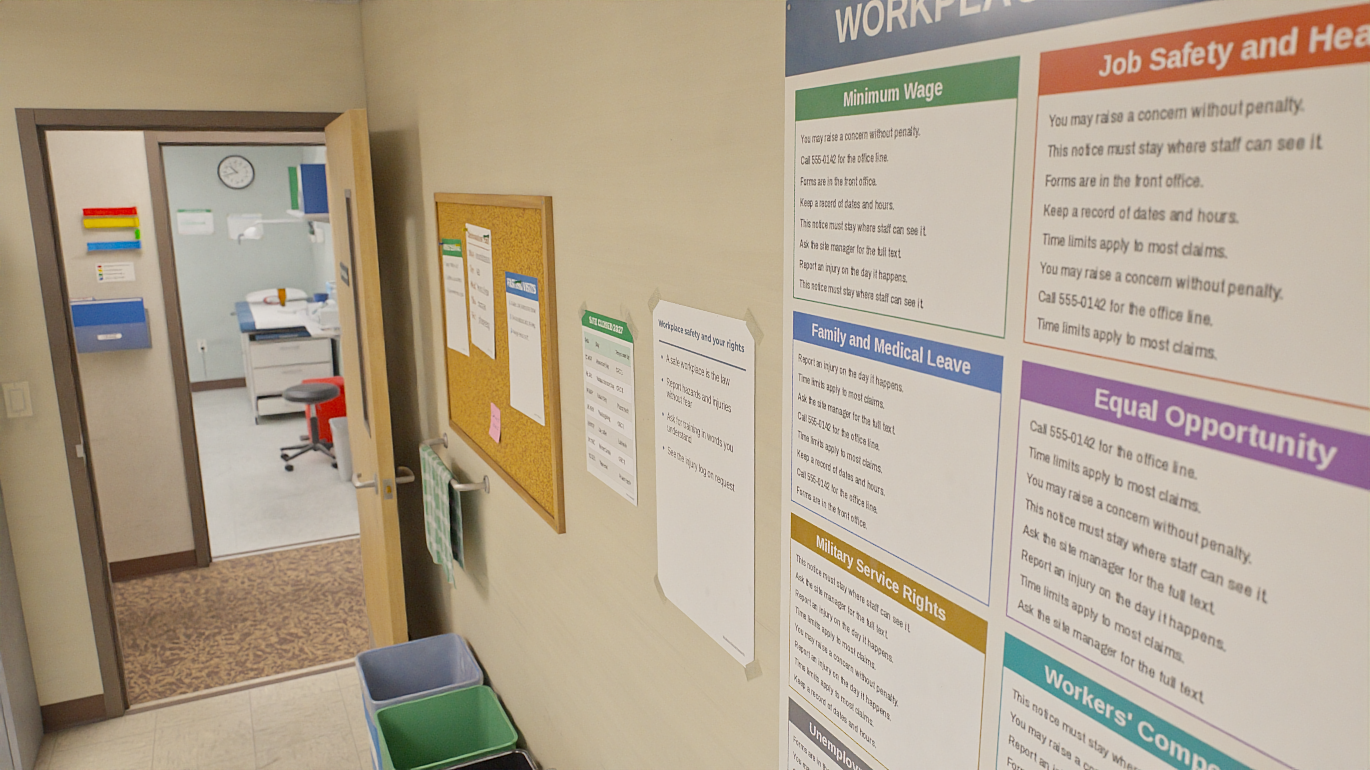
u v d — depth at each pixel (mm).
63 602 3211
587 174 1494
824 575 994
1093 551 674
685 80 1164
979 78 726
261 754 3125
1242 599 575
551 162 1642
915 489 846
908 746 894
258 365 7325
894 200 831
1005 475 745
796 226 974
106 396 4350
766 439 1078
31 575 3154
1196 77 567
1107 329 644
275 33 3191
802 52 932
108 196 4212
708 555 1241
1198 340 584
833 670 997
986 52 716
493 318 2053
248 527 5207
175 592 4379
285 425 7405
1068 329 674
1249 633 573
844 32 869
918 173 799
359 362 2901
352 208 2658
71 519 3178
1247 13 535
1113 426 648
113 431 4388
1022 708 754
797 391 1005
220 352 8668
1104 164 633
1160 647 632
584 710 1797
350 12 3283
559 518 1774
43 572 3168
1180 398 600
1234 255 558
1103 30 622
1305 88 511
